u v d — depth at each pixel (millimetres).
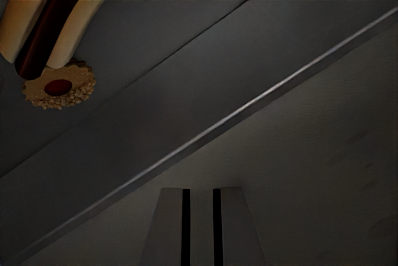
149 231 225
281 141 709
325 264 656
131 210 792
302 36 695
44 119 816
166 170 778
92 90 777
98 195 791
